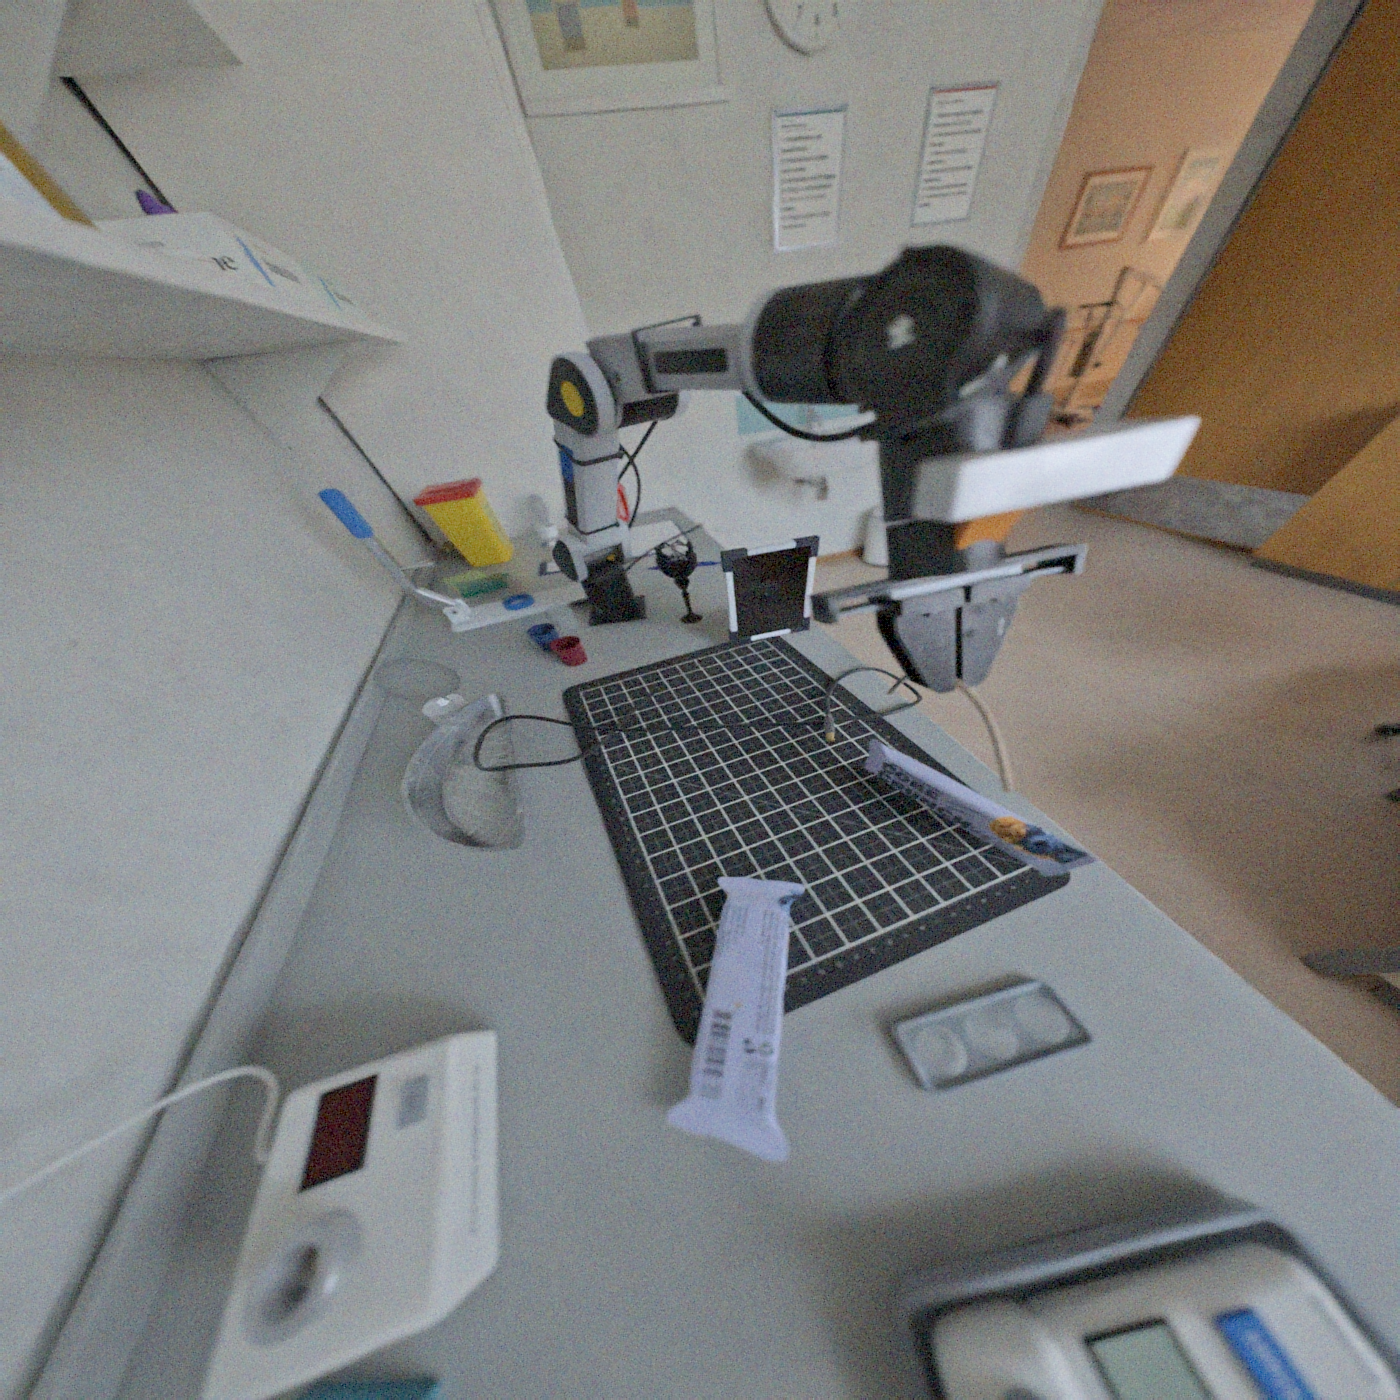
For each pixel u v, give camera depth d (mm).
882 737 421
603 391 304
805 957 282
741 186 1318
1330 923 915
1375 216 1487
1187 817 1127
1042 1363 150
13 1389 178
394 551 856
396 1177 196
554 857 363
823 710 459
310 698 488
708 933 300
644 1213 208
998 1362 151
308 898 360
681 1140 225
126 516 376
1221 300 1871
